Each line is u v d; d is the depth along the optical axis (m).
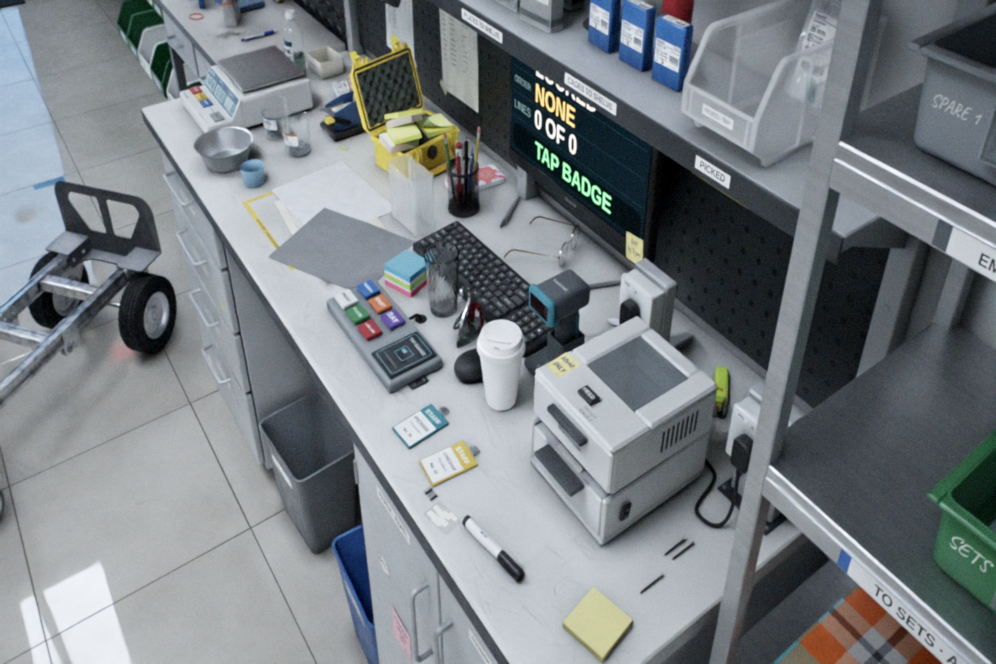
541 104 1.832
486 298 1.783
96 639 2.316
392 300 1.766
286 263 1.899
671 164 1.659
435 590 1.461
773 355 0.972
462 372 1.597
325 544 2.521
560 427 1.343
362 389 1.601
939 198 0.749
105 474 2.751
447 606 1.430
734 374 1.640
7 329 2.829
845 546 0.964
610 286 1.847
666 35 1.312
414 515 1.383
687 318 1.766
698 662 1.405
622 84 1.351
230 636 2.326
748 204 1.145
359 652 2.294
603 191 1.732
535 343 1.679
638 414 1.294
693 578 1.297
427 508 1.393
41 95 4.828
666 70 1.335
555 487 1.409
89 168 4.216
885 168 0.785
